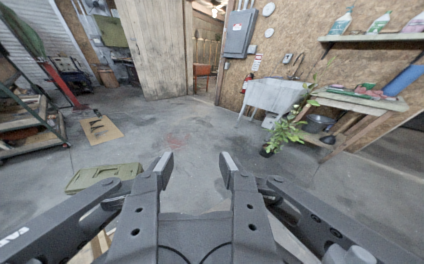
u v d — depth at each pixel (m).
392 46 1.030
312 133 1.479
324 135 1.452
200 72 3.199
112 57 3.520
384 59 1.084
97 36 3.151
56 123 1.560
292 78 1.545
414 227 0.877
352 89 1.267
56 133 1.212
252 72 1.914
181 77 2.948
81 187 0.802
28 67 2.835
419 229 0.868
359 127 1.393
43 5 2.511
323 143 1.310
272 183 0.072
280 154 1.479
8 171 1.113
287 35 1.440
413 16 0.918
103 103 2.609
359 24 1.087
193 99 3.116
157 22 2.084
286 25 1.406
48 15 2.605
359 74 1.217
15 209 0.859
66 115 2.075
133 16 1.879
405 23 0.950
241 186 0.069
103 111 2.275
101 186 0.066
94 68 3.536
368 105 0.921
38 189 0.986
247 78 1.896
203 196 0.999
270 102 1.382
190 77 3.075
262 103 1.454
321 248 0.051
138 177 0.075
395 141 1.849
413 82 1.042
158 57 2.409
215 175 1.178
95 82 3.670
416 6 0.895
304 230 0.057
